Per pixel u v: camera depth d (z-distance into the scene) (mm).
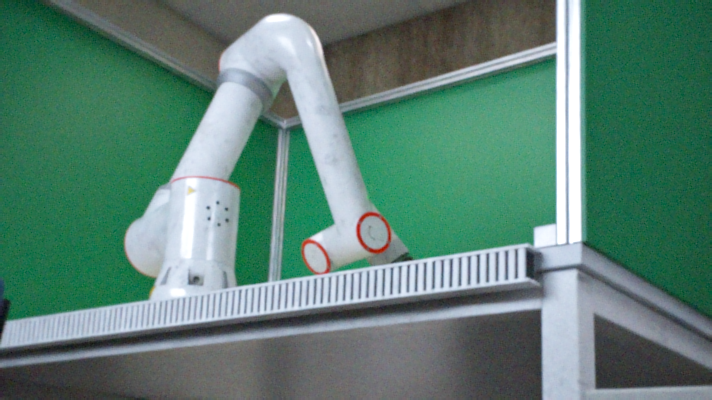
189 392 2321
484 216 2605
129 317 1473
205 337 1424
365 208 1769
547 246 1112
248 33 1837
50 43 2440
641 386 1938
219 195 1572
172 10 3949
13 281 2271
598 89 1164
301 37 1763
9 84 2330
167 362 1883
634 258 1199
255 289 1330
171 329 1439
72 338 1541
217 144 1766
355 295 1222
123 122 2596
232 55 1857
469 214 2636
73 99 2474
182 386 2219
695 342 1402
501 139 2631
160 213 1621
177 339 1459
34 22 2411
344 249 1782
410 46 3899
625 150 1216
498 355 1669
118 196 2551
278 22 1780
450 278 1146
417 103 2837
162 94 2724
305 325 1314
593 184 1118
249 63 1833
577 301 1083
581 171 1106
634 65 1277
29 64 2382
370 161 2893
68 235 2409
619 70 1229
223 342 1401
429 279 1160
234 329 1392
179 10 3954
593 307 1119
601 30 1192
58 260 2377
